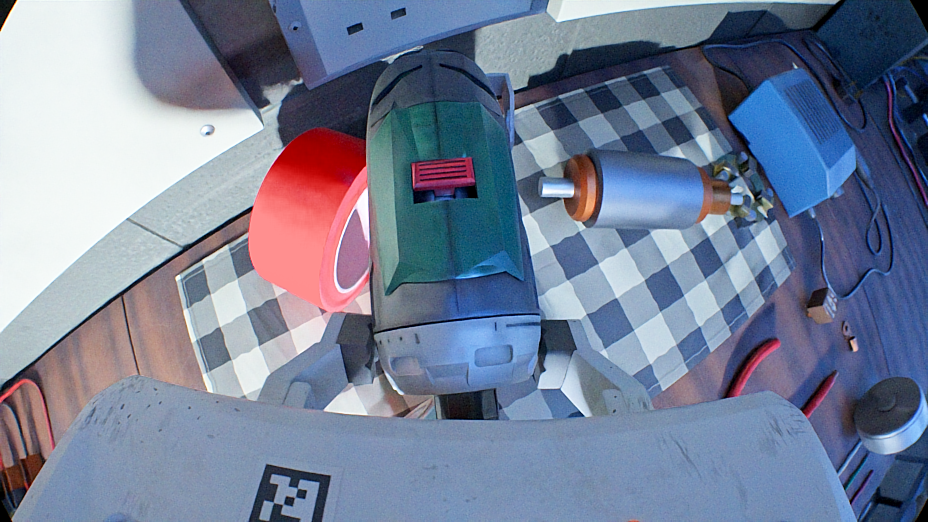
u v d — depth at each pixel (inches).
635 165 9.79
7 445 8.10
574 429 2.90
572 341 4.37
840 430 10.18
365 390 10.41
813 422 10.32
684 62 14.35
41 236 5.43
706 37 14.60
